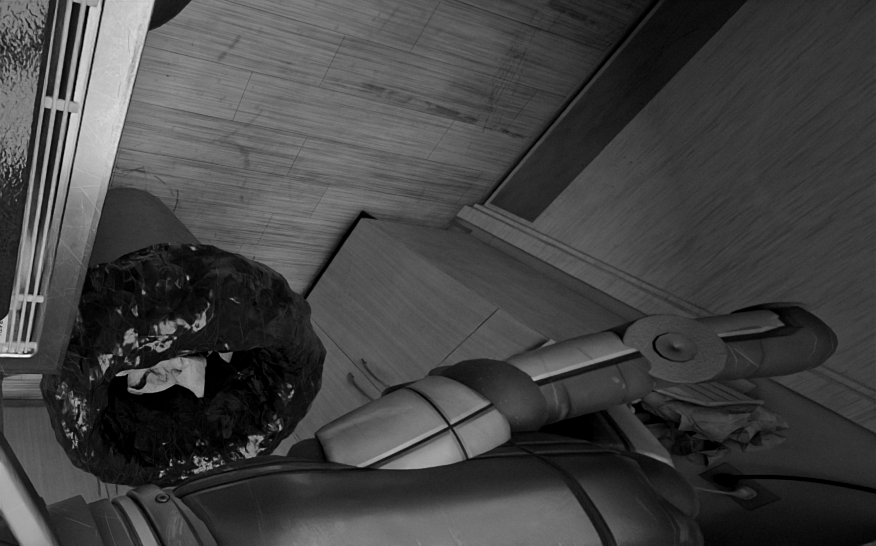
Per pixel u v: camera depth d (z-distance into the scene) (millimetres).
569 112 1626
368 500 94
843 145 1109
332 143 1584
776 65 1208
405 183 1756
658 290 1372
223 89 1394
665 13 1408
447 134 1637
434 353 1430
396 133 1600
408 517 91
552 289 1500
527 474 88
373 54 1397
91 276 957
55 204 622
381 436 103
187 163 1543
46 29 445
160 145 1483
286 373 975
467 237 1820
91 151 565
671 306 1315
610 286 1443
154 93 1367
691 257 1335
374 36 1361
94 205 618
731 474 1203
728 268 1269
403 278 1545
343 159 1636
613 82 1517
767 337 91
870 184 1073
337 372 1802
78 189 598
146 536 100
